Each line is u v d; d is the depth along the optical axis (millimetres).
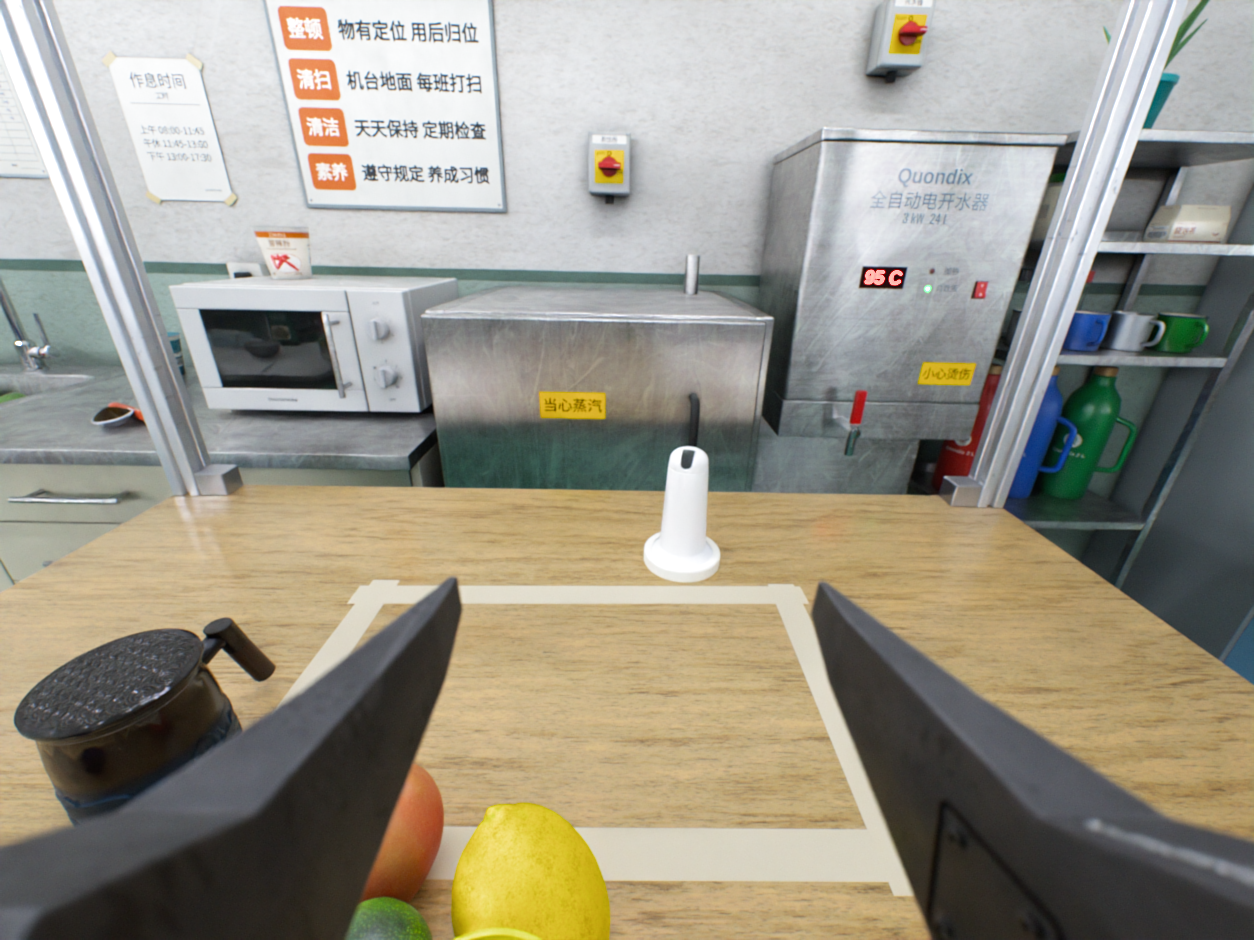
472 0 1132
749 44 1173
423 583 570
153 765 313
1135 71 547
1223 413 1352
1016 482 1422
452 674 452
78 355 1453
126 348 658
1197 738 408
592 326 860
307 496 753
